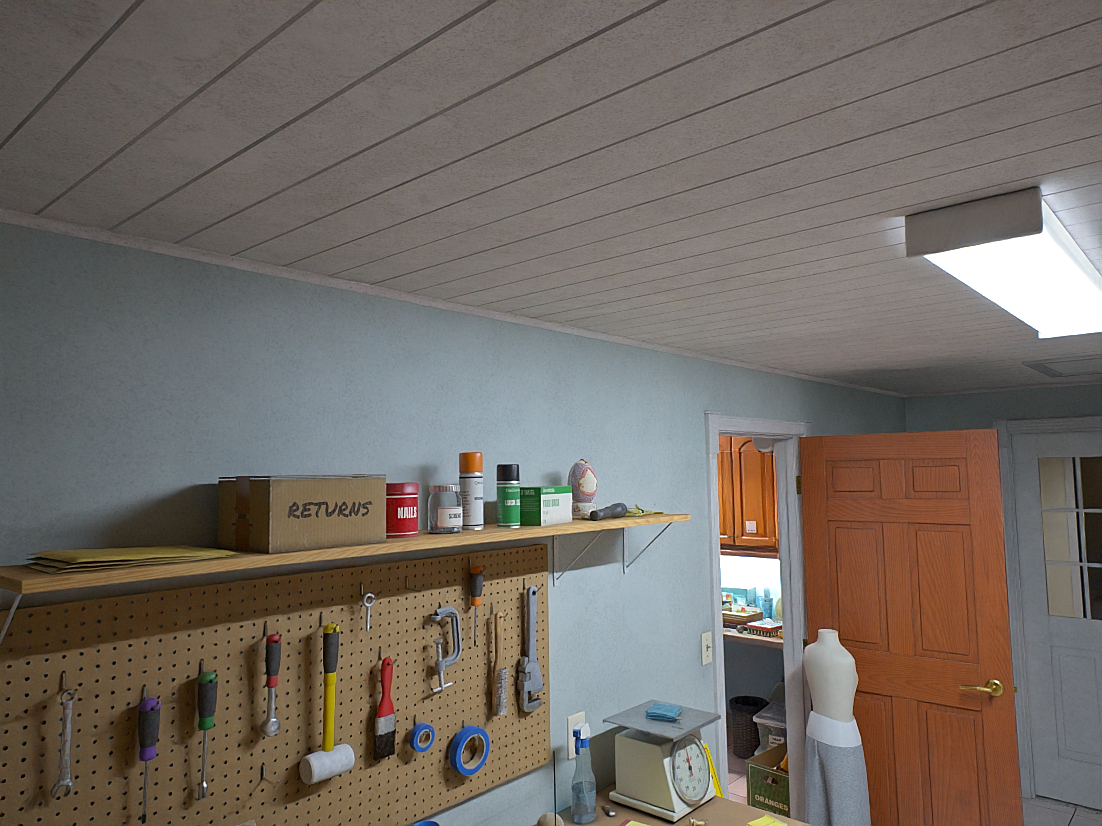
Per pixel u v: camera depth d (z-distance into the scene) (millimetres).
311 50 819
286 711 1593
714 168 1153
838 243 1549
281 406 1649
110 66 849
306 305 1708
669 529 2746
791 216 1378
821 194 1271
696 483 2902
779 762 4351
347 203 1275
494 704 1996
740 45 822
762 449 3822
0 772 1232
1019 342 2840
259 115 964
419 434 1924
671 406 2804
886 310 2218
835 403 3972
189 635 1461
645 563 2622
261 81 882
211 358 1542
